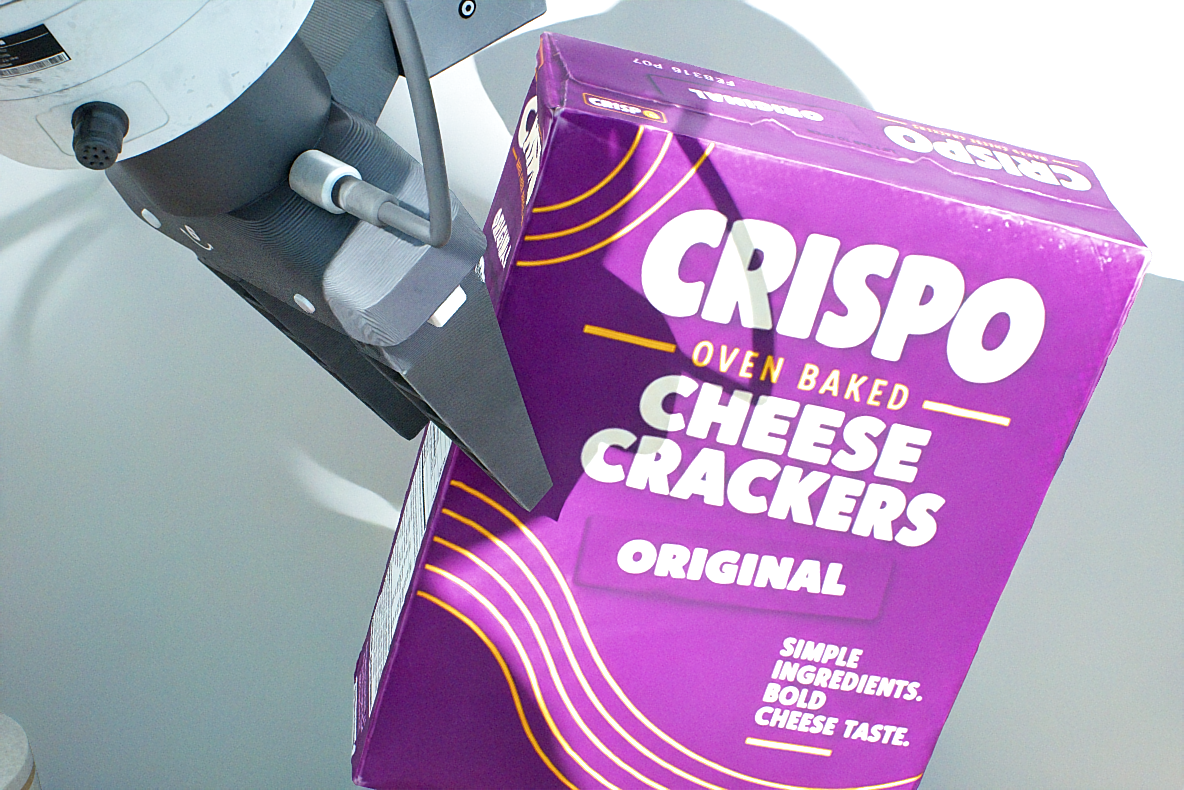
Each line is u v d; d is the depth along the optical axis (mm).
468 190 761
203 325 785
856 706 680
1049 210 627
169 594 841
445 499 637
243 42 490
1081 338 631
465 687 664
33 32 469
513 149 652
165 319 784
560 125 590
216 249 564
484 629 656
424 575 648
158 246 770
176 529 827
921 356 629
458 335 568
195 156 524
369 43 554
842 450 639
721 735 678
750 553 651
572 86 606
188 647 853
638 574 651
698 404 629
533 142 635
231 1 484
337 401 801
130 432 806
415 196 535
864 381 631
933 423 639
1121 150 757
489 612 654
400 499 821
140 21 474
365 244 531
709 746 680
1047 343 631
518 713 669
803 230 610
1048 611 850
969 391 635
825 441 638
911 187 610
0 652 853
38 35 470
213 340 788
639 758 680
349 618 847
